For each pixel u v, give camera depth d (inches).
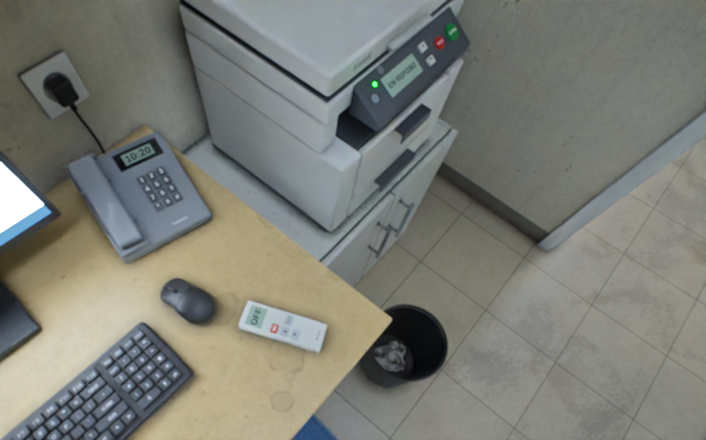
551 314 60.56
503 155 57.79
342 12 23.88
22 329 25.38
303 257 29.06
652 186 70.99
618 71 41.77
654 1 36.44
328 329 27.14
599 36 40.76
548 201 58.27
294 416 24.91
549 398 55.72
